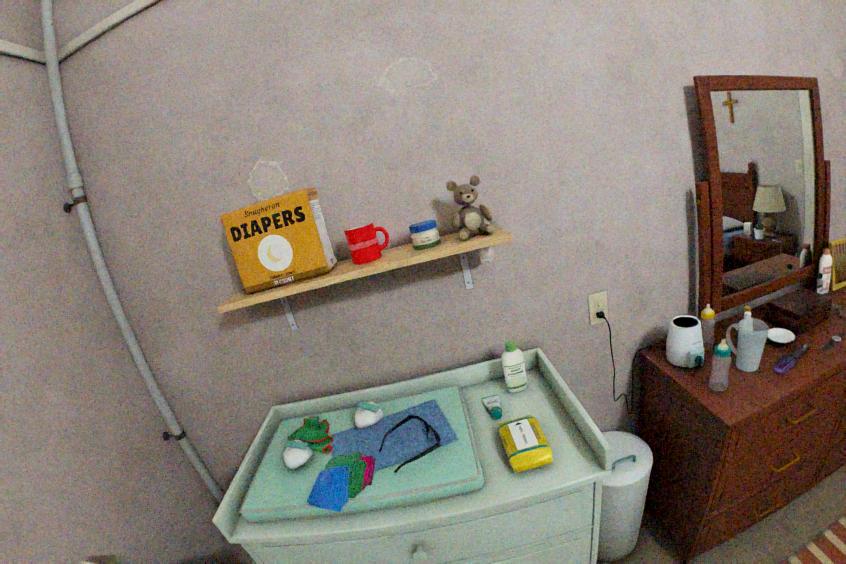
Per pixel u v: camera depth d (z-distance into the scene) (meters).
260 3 0.842
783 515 1.002
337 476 0.788
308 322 1.132
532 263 1.122
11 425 0.564
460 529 0.744
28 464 0.577
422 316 1.149
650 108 0.996
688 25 0.912
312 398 1.213
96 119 0.883
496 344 1.193
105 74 0.843
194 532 1.100
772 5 0.875
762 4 0.876
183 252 1.039
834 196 1.117
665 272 1.161
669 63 0.953
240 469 0.875
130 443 0.967
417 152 1.007
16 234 0.681
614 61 0.950
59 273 0.832
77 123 0.876
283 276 0.924
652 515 1.299
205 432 1.238
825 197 1.038
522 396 1.062
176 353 1.136
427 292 1.128
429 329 1.163
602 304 1.170
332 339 1.153
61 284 0.835
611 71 0.960
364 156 1.001
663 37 0.926
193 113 0.920
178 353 1.137
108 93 0.864
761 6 0.879
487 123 0.994
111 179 0.947
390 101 0.961
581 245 1.114
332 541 0.744
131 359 1.088
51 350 0.754
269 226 0.883
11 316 0.637
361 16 0.881
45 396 0.695
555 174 1.046
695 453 0.932
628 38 0.928
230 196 1.003
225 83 0.905
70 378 0.800
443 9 0.889
